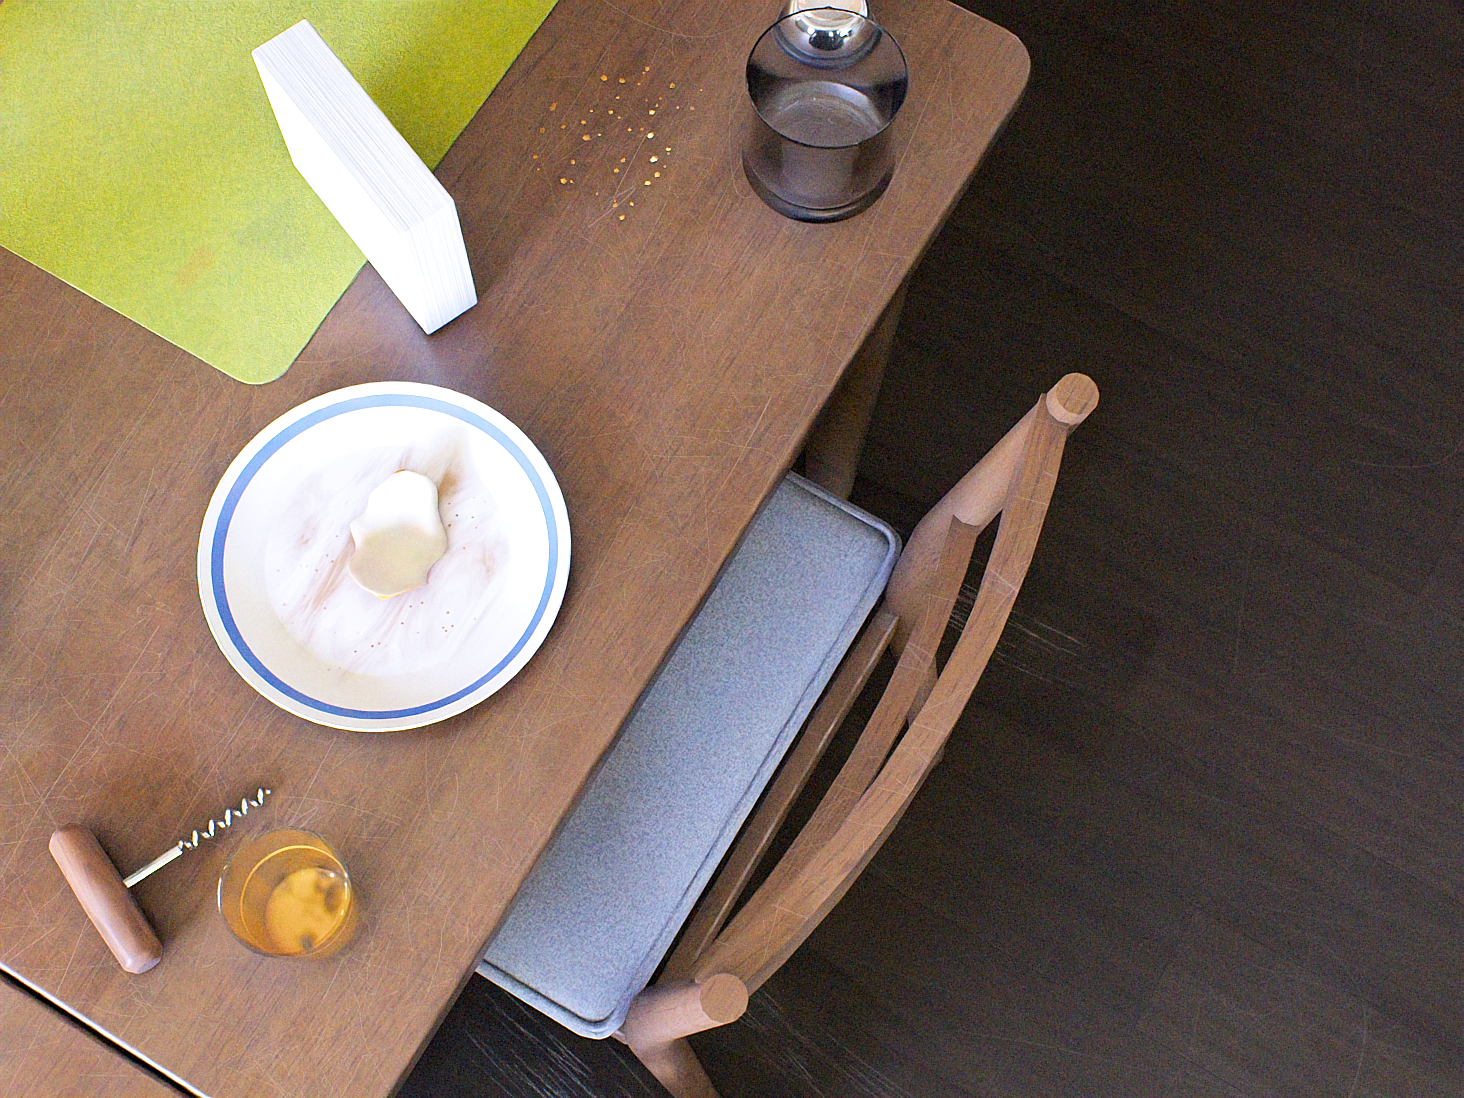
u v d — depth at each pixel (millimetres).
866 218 1209
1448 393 1987
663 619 1124
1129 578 1922
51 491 1150
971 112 1234
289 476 1144
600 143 1227
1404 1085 1762
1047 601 1914
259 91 1237
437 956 1061
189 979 1057
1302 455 1964
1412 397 1985
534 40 1252
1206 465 1961
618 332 1184
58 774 1094
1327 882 1823
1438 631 1903
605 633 1121
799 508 1454
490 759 1097
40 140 1225
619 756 1391
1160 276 2031
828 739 1456
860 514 1457
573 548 1138
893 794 999
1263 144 2082
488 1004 1786
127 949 1038
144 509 1146
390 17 1255
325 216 1207
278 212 1208
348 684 1102
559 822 1087
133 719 1104
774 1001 1787
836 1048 1773
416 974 1057
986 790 1852
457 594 1122
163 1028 1048
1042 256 2038
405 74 1241
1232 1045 1774
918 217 1210
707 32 1254
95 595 1129
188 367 1176
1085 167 2073
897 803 997
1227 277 2030
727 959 971
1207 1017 1782
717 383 1173
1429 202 2059
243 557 1126
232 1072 1041
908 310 2018
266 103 1234
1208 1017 1782
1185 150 2080
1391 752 1864
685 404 1168
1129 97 2101
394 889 1073
